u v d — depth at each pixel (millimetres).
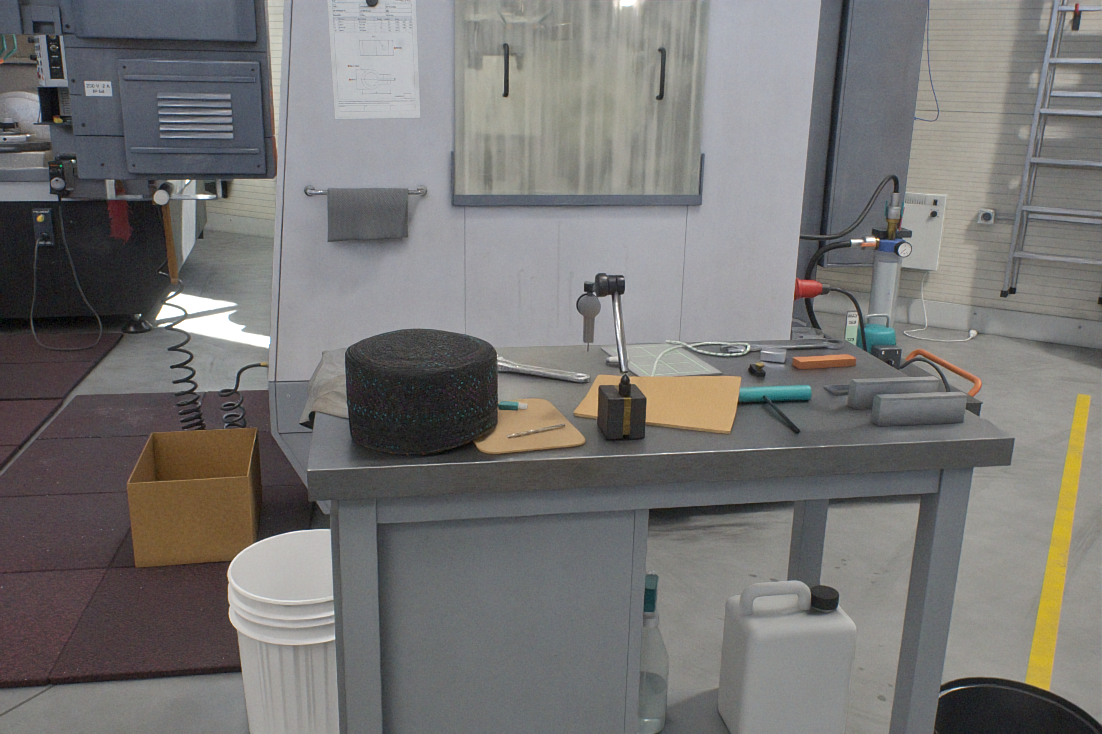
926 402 1334
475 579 1297
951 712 1796
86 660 2226
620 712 1395
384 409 1183
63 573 2599
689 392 1401
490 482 1191
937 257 5277
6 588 2519
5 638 2303
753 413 1371
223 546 2670
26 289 4771
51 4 2748
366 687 1273
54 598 2478
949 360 4812
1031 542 2942
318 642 1868
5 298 4760
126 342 4798
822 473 1267
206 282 6133
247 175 2946
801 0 2592
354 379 1202
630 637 1364
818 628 1614
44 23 2758
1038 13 4874
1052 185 5021
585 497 1257
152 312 5377
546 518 1291
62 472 3229
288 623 1857
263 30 2843
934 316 5437
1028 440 3771
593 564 1322
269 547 2084
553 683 1363
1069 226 5027
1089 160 4821
